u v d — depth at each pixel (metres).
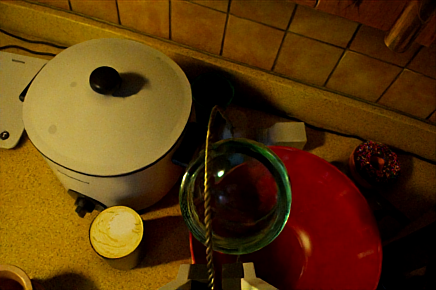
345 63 0.653
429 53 0.577
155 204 0.661
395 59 0.611
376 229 0.527
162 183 0.582
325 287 0.577
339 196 0.586
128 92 0.511
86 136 0.481
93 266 0.599
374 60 0.628
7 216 0.620
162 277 0.603
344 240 0.587
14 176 0.655
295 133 0.711
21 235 0.608
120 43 0.577
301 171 0.606
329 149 0.761
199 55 0.725
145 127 0.498
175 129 0.515
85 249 0.610
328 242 0.615
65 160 0.475
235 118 0.656
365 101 0.719
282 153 0.585
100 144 0.480
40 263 0.591
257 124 0.770
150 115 0.506
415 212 0.714
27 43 0.804
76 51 0.557
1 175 0.653
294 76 0.718
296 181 0.625
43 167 0.670
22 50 0.793
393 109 0.716
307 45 0.643
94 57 0.542
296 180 0.623
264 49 0.679
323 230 0.626
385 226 0.692
